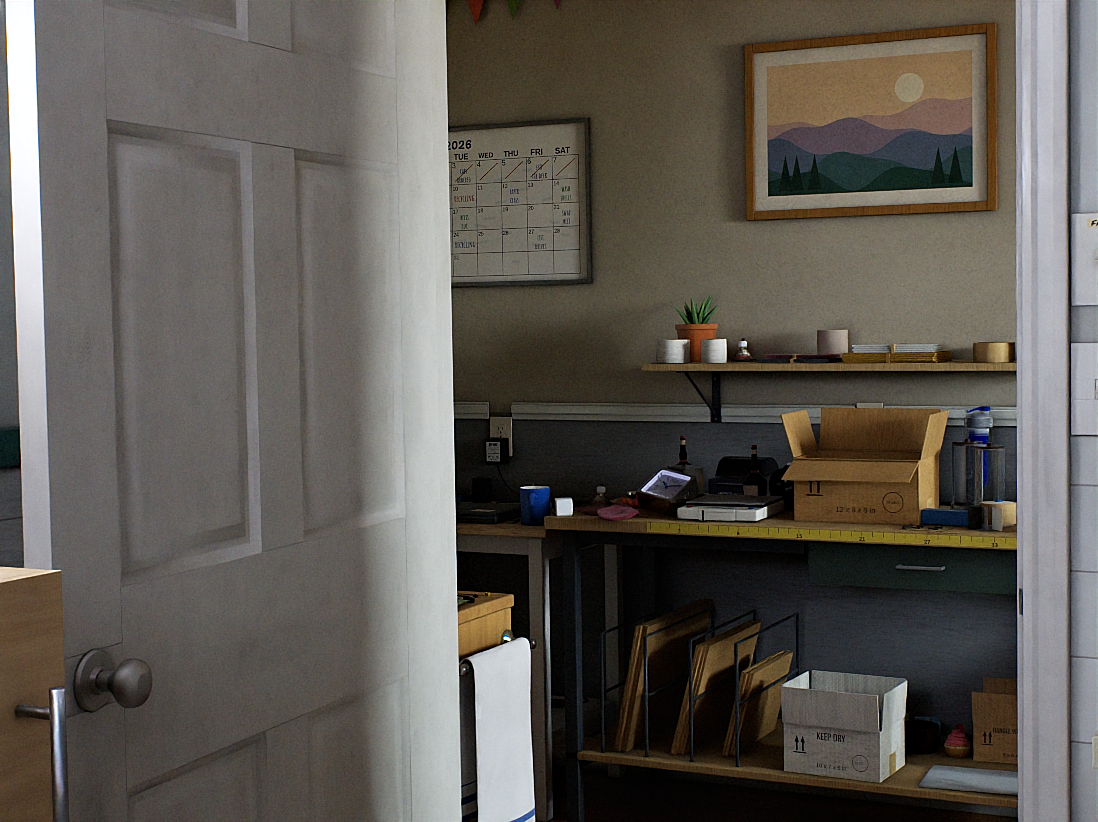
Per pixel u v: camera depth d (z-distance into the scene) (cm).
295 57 218.3
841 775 409.0
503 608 297.8
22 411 175.6
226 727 204.6
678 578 483.0
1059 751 217.4
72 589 178.2
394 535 243.5
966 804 448.6
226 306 204.6
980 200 439.2
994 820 440.9
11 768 131.3
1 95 197.1
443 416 264.8
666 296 480.0
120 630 185.7
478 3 499.5
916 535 390.7
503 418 504.5
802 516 414.7
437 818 256.4
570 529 429.9
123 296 186.9
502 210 500.6
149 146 191.4
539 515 446.3
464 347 509.7
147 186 190.2
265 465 212.3
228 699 205.0
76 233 178.6
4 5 197.4
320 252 224.7
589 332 491.2
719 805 458.4
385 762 241.8
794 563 467.5
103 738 183.1
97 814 182.2
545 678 444.6
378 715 239.9
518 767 289.8
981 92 437.6
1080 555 216.5
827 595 463.8
